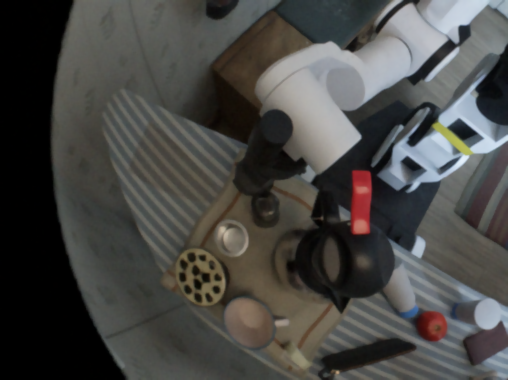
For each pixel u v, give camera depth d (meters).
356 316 0.584
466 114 0.854
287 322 0.435
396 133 1.355
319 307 0.552
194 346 0.409
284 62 0.318
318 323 0.539
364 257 0.284
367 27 1.574
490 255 1.787
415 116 1.059
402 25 0.513
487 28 2.367
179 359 0.301
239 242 0.512
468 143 0.954
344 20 1.257
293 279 0.407
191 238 0.459
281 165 0.370
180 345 0.355
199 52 0.809
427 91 1.920
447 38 0.539
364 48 0.458
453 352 0.655
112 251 0.386
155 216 0.425
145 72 0.567
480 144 0.890
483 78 0.770
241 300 0.448
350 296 0.287
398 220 1.414
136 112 0.444
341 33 1.232
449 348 0.654
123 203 0.676
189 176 0.492
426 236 1.636
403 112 1.574
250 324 0.463
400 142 1.071
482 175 1.920
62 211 0.162
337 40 1.214
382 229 1.342
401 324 0.624
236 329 0.414
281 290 0.526
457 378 0.635
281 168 0.378
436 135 0.981
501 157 2.036
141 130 0.445
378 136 1.491
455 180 1.829
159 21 0.520
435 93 1.945
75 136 0.307
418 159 1.108
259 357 0.451
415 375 0.594
